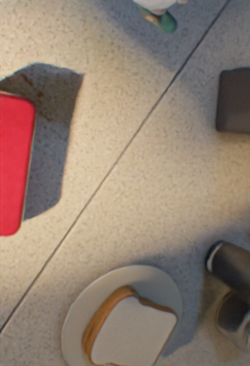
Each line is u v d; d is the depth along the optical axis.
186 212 0.501
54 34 0.376
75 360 0.461
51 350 0.457
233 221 0.542
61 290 0.445
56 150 0.405
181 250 0.512
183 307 0.538
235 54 0.479
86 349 0.448
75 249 0.441
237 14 0.467
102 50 0.402
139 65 0.424
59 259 0.435
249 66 0.468
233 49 0.476
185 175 0.487
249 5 0.471
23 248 0.413
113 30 0.402
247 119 0.430
